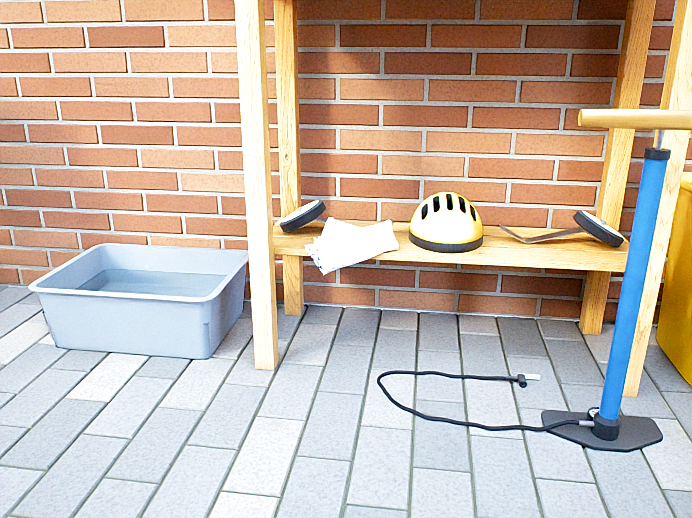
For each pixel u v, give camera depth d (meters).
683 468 1.003
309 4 1.377
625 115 0.878
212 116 1.508
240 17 1.059
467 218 1.234
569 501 0.931
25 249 1.727
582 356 1.372
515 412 1.163
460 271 1.558
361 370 1.313
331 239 1.291
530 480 0.978
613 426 1.052
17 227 1.705
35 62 1.520
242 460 1.024
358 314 1.587
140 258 1.607
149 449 1.050
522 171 1.441
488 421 1.134
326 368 1.320
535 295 1.551
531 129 1.408
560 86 1.362
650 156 0.895
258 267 1.226
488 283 1.554
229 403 1.189
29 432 1.093
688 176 1.305
